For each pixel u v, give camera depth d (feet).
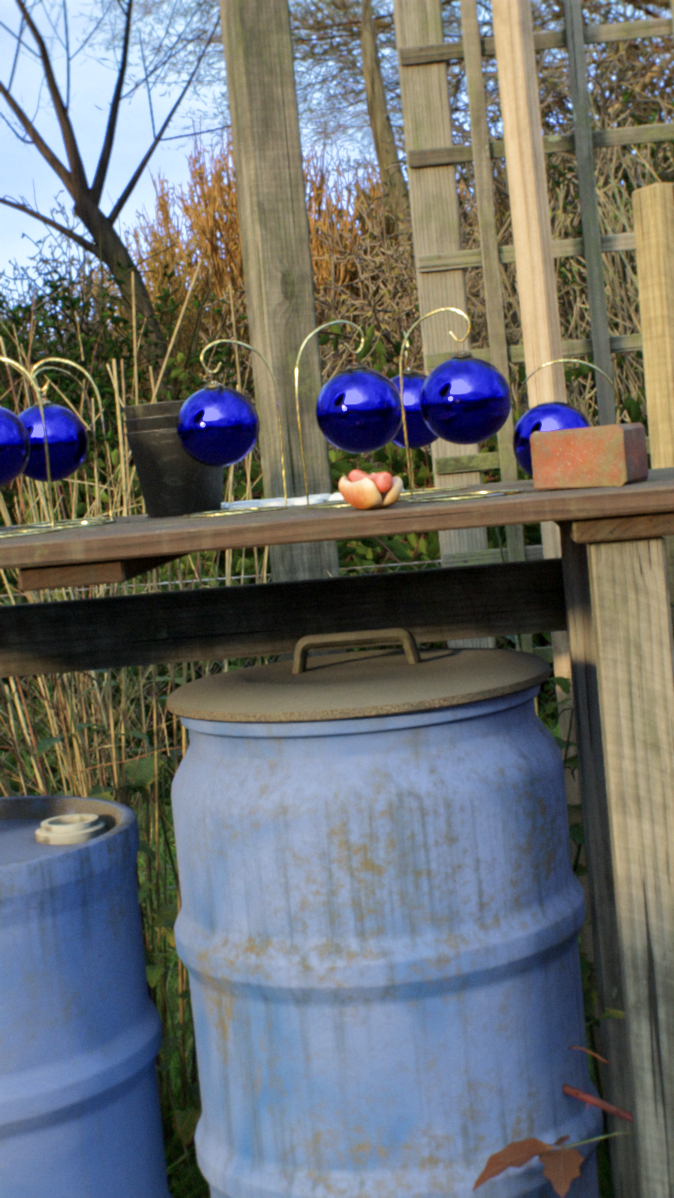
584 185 9.222
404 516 5.974
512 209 8.832
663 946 6.139
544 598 8.150
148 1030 7.200
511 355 9.344
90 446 37.236
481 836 6.432
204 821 6.622
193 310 71.215
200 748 6.788
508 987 6.508
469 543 9.470
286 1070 6.494
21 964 6.663
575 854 9.106
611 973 8.021
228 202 74.486
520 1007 6.544
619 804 6.109
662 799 6.098
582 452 6.364
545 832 6.667
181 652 8.279
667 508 5.917
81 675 10.253
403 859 6.339
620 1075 8.057
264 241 8.875
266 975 6.443
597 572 6.049
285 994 6.432
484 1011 6.455
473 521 5.960
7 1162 6.658
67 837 7.331
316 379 9.003
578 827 8.587
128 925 7.136
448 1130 6.427
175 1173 9.341
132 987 7.130
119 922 7.055
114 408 39.263
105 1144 6.911
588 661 7.913
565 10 9.156
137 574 6.352
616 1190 8.111
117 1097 6.969
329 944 6.372
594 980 8.671
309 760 6.424
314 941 6.389
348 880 6.343
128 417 7.518
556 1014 6.697
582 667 7.917
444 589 8.176
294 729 6.404
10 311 39.049
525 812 6.567
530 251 8.788
